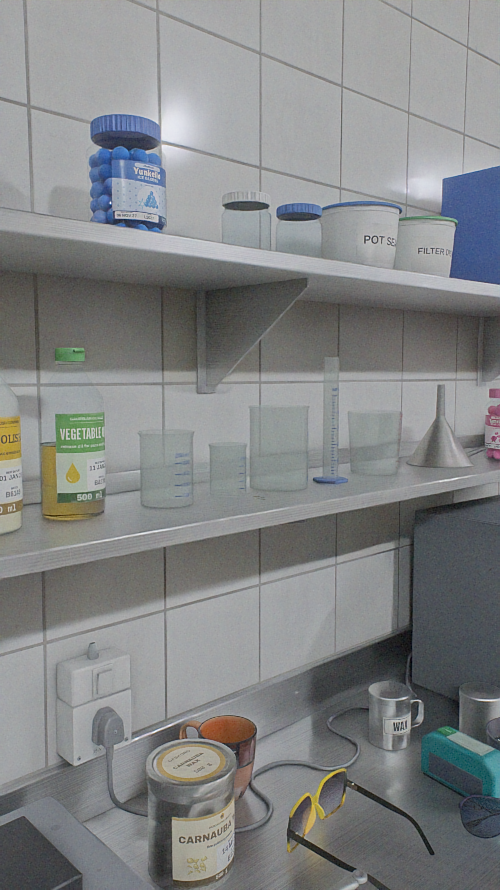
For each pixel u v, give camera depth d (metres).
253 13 1.171
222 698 1.228
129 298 1.051
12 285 0.933
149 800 0.926
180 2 1.077
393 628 1.541
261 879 0.928
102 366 1.029
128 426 1.064
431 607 1.434
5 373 0.935
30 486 0.954
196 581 1.171
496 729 1.183
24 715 0.986
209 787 0.893
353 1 1.324
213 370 1.134
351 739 1.261
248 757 1.076
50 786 1.003
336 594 1.410
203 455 1.162
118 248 0.752
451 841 1.003
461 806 1.018
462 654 1.385
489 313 1.585
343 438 1.391
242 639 1.248
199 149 1.117
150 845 0.929
